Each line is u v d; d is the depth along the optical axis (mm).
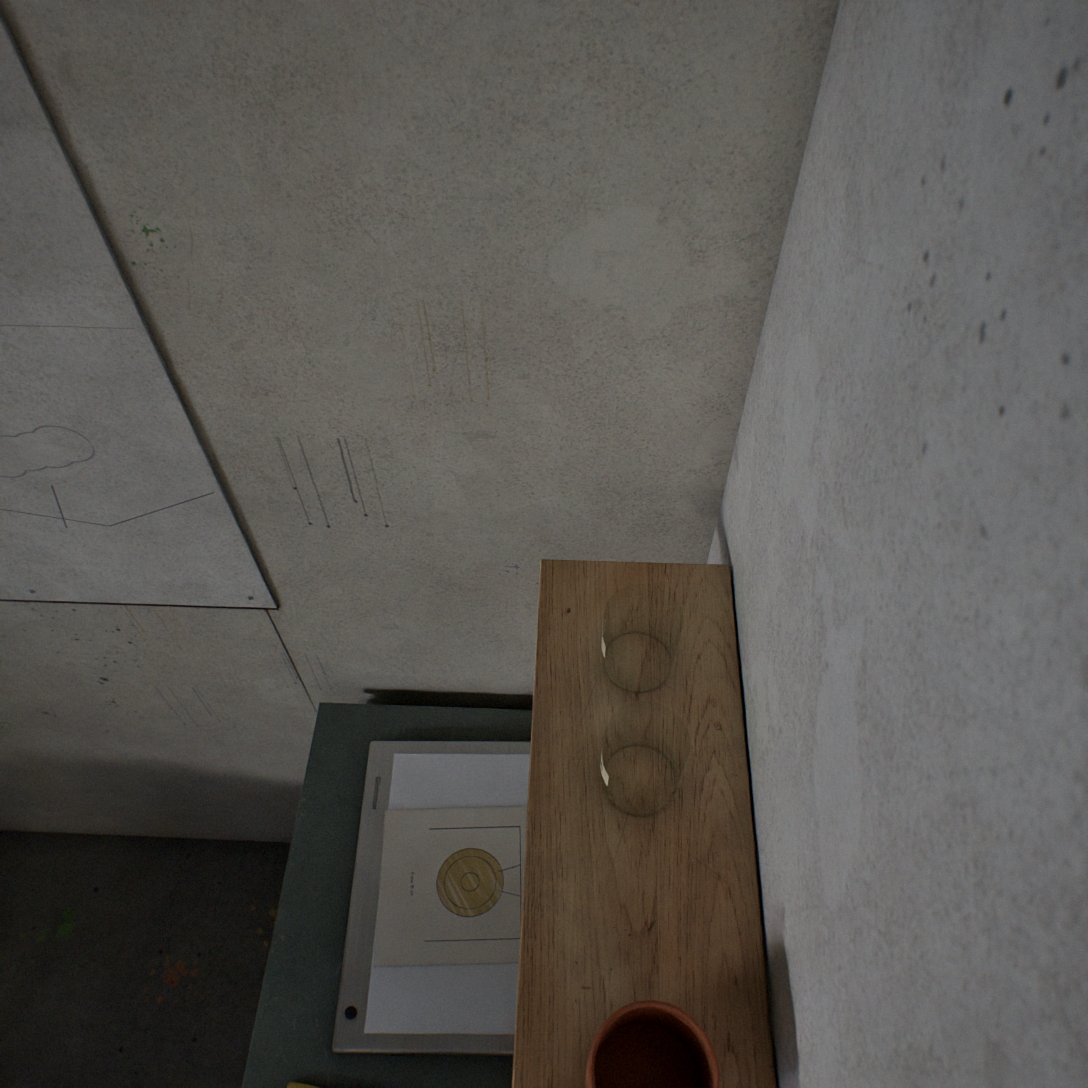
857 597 537
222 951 2035
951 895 395
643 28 634
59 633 1385
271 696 1529
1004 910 347
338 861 1309
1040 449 330
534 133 700
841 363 584
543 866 786
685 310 832
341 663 1421
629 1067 695
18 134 714
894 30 501
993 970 354
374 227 775
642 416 946
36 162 733
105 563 1208
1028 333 341
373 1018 1172
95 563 1209
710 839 797
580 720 864
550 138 703
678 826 804
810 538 648
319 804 1358
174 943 2046
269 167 734
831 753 581
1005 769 349
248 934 2055
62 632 1382
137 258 813
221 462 1038
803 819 645
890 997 464
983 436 376
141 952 2037
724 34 635
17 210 770
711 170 718
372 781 1355
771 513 779
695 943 749
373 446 1004
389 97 683
